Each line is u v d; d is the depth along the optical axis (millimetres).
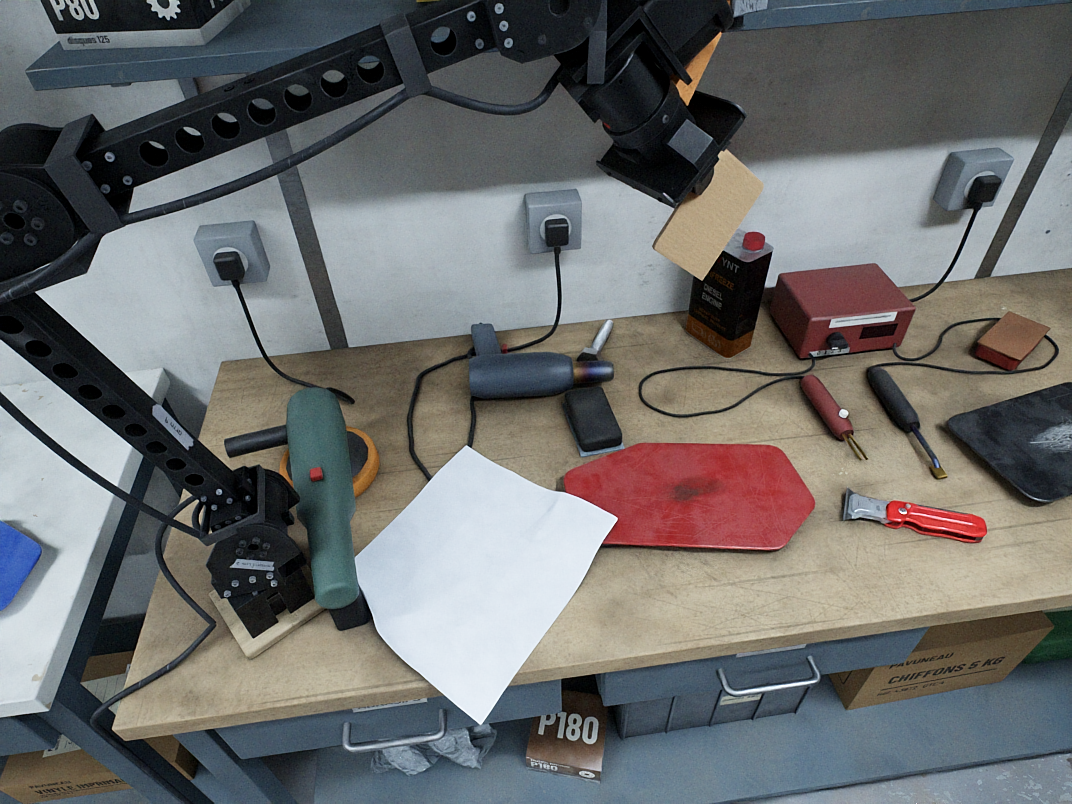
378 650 832
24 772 1365
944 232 1246
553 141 1040
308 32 729
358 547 939
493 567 907
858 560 894
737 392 1126
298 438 911
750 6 541
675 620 844
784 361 1176
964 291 1297
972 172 1113
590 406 1070
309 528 827
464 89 972
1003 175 1124
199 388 1277
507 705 892
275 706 789
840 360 1172
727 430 1067
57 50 719
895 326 1142
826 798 1510
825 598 857
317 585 769
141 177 491
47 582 919
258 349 1233
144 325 1170
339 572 774
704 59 554
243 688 805
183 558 938
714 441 1052
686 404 1111
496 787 1404
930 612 839
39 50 875
